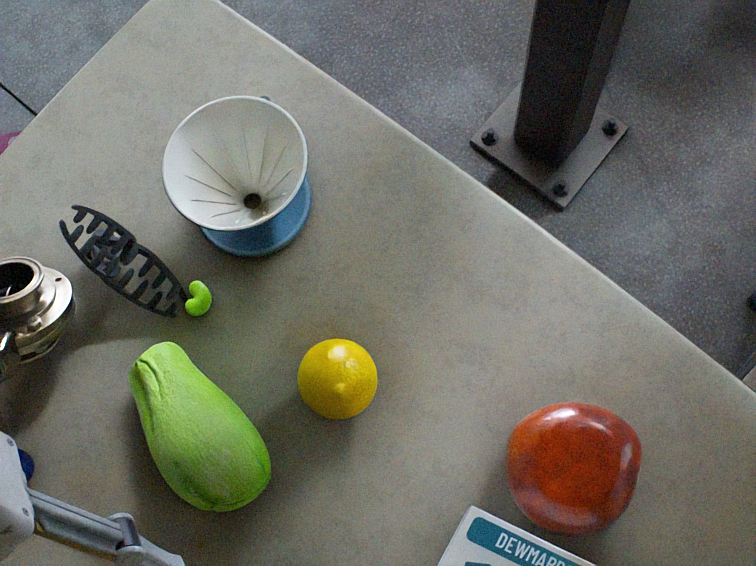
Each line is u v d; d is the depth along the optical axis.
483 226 0.778
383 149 0.803
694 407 0.725
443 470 0.724
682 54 1.639
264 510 0.723
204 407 0.678
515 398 0.737
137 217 0.800
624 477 0.653
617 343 0.744
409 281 0.769
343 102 0.819
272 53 0.837
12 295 0.700
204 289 0.765
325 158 0.804
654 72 1.631
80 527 0.439
